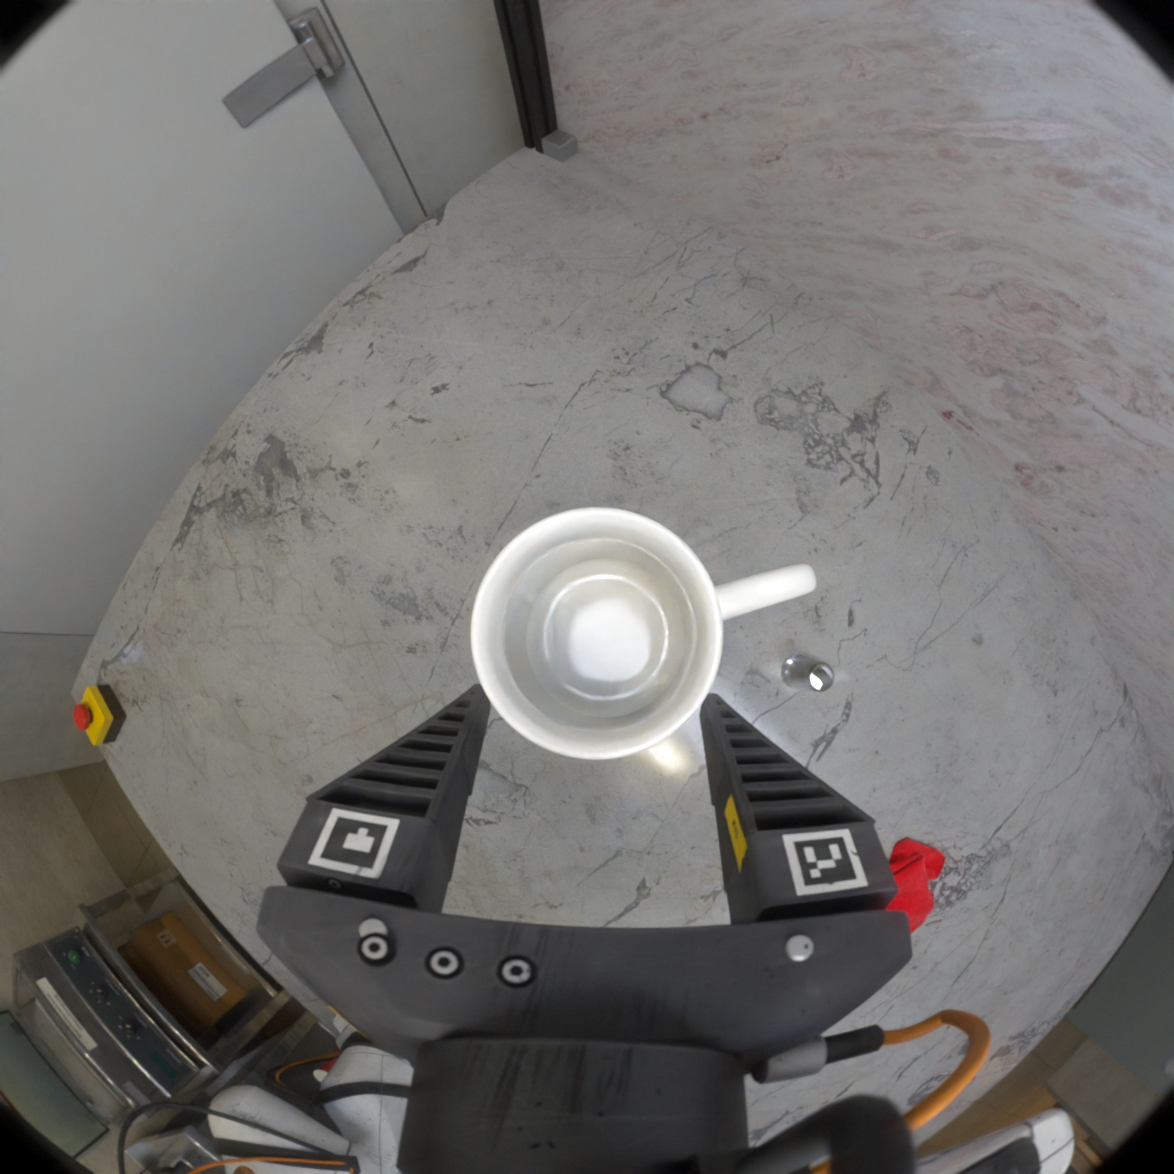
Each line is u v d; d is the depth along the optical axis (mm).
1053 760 532
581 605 272
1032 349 369
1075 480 431
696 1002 74
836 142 355
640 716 237
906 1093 489
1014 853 526
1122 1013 546
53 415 490
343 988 73
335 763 598
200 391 752
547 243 633
